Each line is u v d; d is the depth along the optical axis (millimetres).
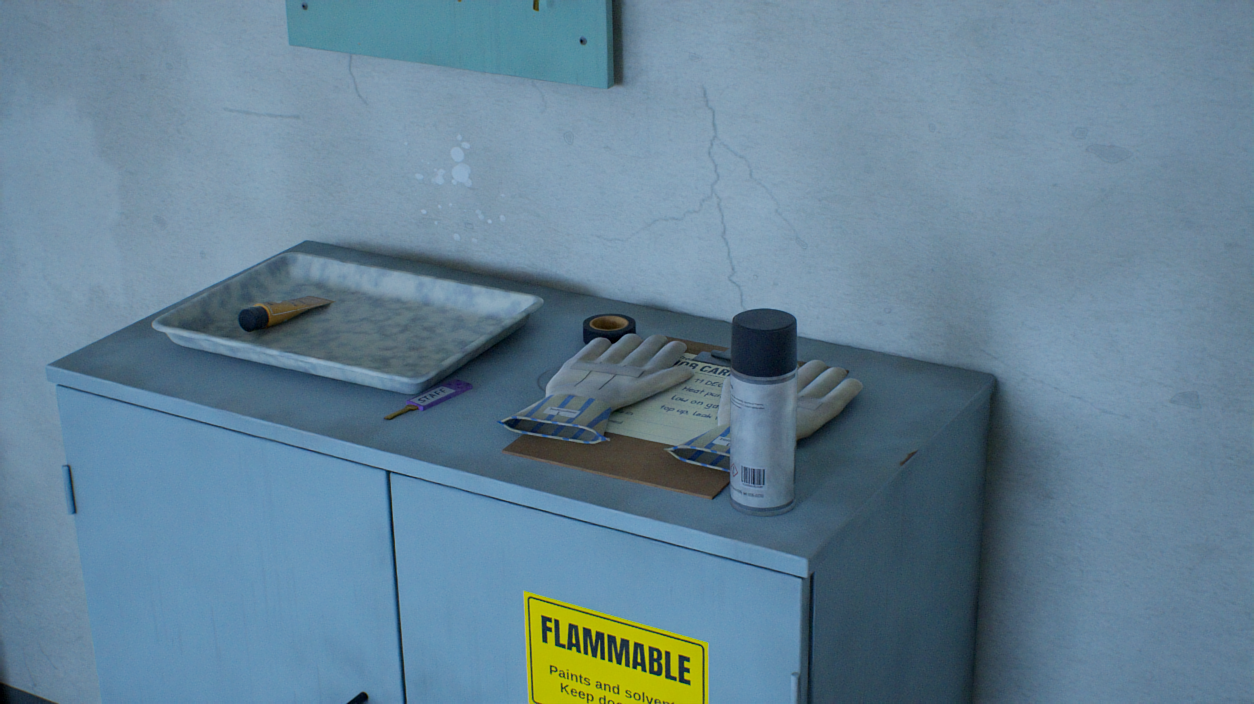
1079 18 1925
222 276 2632
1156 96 1913
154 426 2124
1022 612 2195
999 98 1996
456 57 2272
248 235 2582
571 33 2183
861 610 1899
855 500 1849
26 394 2923
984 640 2233
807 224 2159
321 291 2354
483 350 2171
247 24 2457
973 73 2000
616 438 1973
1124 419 2051
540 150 2302
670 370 2078
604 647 1910
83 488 2221
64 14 2610
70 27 2613
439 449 1964
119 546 2225
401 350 2186
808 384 2058
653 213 2254
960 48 1998
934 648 2112
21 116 2720
